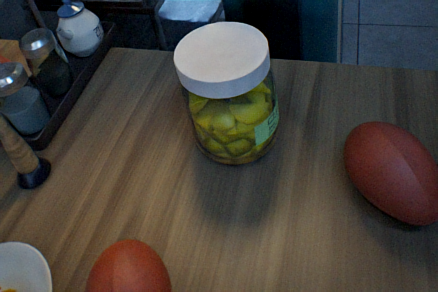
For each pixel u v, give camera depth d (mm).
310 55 735
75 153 420
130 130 429
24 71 421
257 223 319
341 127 374
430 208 265
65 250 336
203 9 1551
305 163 352
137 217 346
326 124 381
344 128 373
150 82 485
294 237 304
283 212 322
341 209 313
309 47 726
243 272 292
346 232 299
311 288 275
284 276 284
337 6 688
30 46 449
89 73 510
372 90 401
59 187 389
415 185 268
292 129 384
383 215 303
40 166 398
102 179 386
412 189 268
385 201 278
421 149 283
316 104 403
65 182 393
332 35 707
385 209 282
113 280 251
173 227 332
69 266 324
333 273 279
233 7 782
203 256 308
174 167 379
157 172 379
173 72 491
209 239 317
